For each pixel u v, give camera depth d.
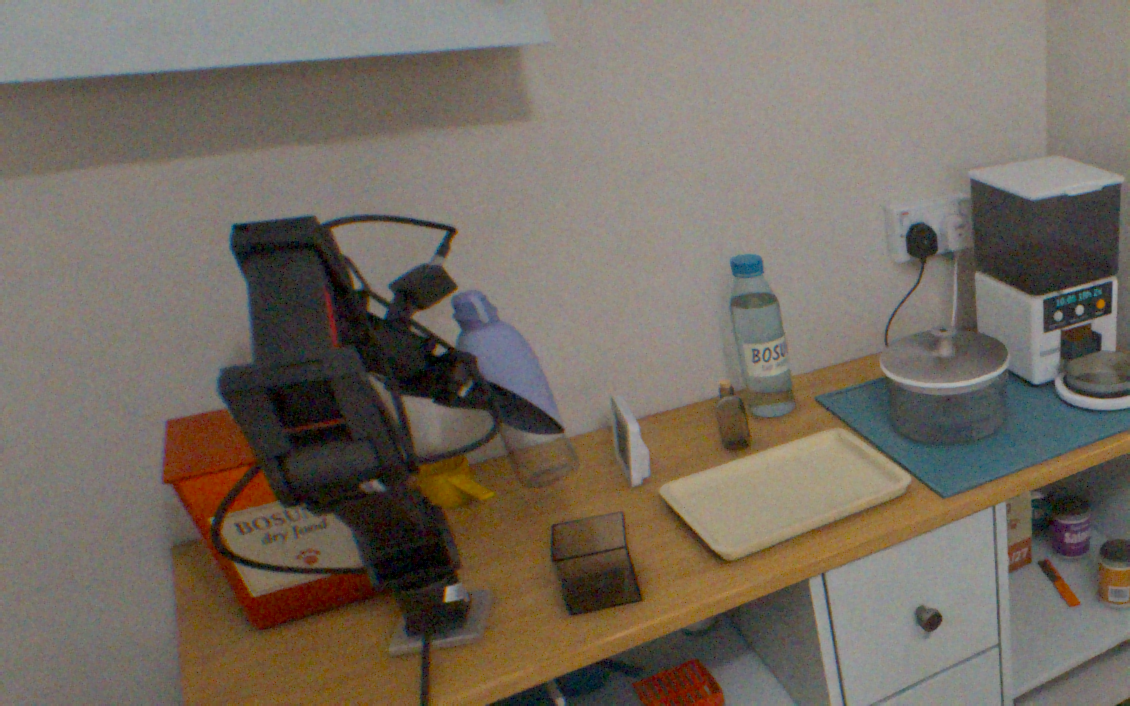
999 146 1.709
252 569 1.049
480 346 1.074
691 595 1.146
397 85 1.164
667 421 1.504
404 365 1.011
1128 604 1.781
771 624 1.449
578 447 1.434
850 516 1.290
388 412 0.812
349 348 0.777
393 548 1.004
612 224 1.376
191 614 1.106
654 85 1.333
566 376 1.426
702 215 1.447
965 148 1.669
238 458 1.003
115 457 1.150
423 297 1.016
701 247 1.466
